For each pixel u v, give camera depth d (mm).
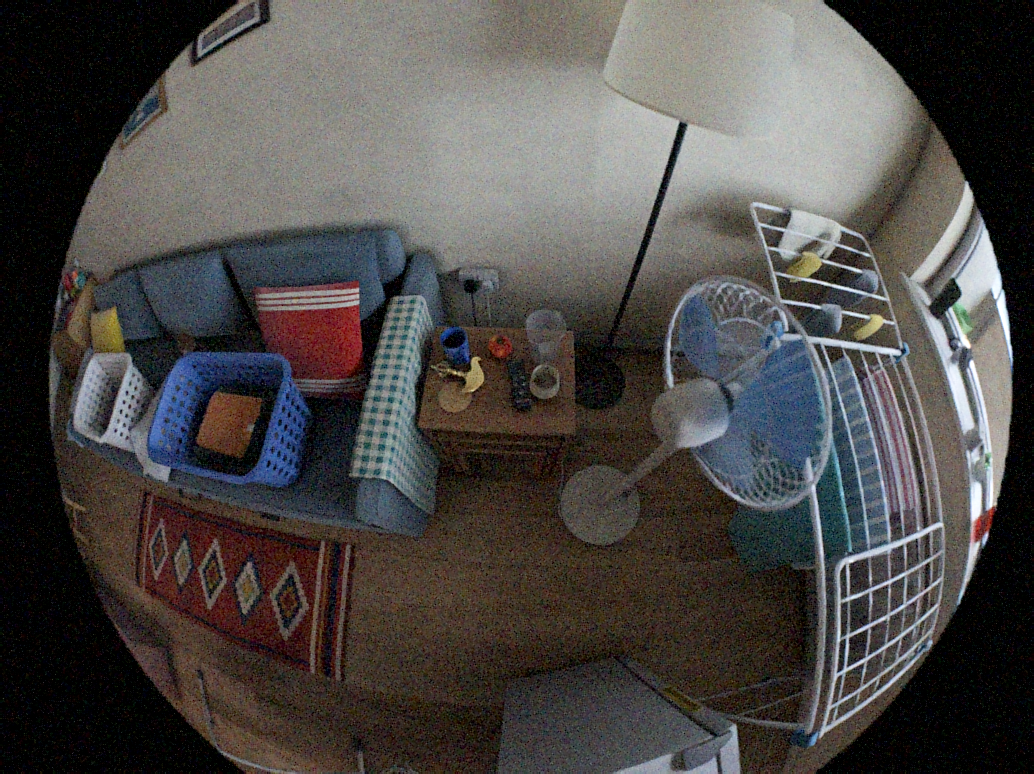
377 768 908
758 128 499
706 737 443
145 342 1270
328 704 1033
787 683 1077
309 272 1012
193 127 692
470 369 1172
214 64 519
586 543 1404
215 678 968
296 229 1168
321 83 706
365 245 1012
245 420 968
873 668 566
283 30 523
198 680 926
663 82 480
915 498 580
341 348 1045
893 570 758
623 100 789
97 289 982
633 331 1709
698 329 584
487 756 988
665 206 1086
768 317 1538
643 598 1303
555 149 938
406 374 1049
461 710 1082
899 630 612
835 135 724
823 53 501
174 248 1144
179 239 1107
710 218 1105
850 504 671
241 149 832
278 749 851
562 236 1233
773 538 760
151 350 1253
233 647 1076
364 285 1089
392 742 985
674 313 705
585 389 1692
